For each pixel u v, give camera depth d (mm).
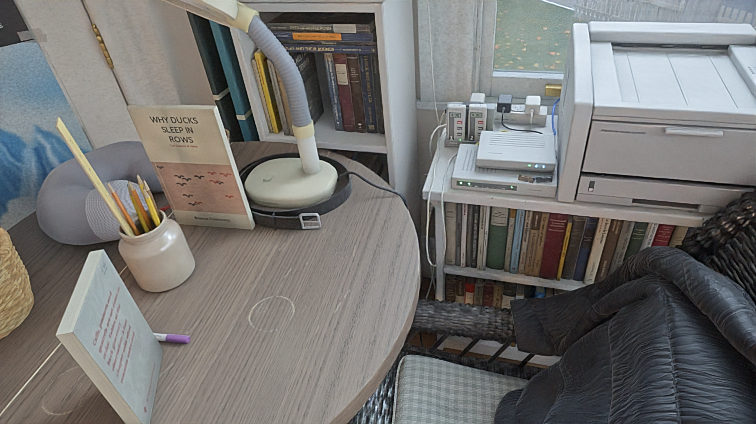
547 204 1039
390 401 1120
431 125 1463
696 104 894
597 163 947
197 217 988
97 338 576
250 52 1177
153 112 845
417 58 1343
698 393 707
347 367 711
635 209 1000
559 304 1117
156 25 1231
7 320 801
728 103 889
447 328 1180
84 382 730
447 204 1241
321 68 1405
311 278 858
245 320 797
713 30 1045
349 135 1263
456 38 1265
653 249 917
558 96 1312
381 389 1139
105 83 1243
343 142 1240
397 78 1170
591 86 924
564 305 1110
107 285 624
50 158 1264
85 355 553
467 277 1434
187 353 755
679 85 953
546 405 993
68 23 1140
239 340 766
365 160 1423
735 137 847
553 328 1104
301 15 1137
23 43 1115
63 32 1144
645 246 1168
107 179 1054
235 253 926
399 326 760
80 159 723
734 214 883
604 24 1117
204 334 781
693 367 732
